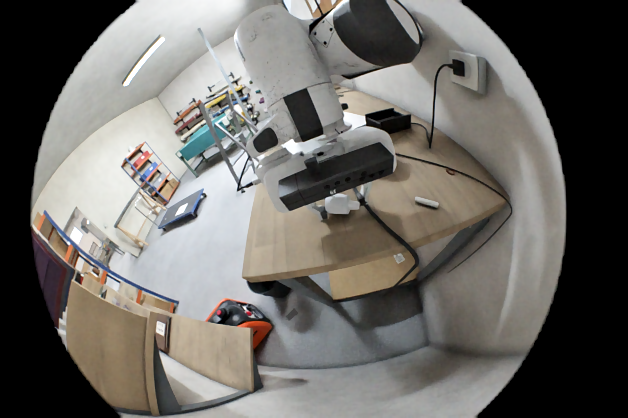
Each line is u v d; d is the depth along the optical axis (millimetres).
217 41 2199
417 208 222
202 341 512
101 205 1623
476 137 187
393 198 252
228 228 1727
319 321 860
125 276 2275
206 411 141
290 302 1002
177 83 3034
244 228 1627
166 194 3397
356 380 404
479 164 203
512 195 116
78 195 960
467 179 203
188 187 3329
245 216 1744
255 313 912
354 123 452
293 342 815
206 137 2692
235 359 435
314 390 371
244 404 236
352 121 467
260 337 840
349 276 781
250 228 331
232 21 1494
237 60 3002
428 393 128
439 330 435
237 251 1461
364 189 237
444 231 182
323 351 727
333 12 63
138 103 2347
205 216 2103
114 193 2009
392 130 366
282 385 432
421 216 211
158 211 3356
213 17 1019
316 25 94
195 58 2496
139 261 2294
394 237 211
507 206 137
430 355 364
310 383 448
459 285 344
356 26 62
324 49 111
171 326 600
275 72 114
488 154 166
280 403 270
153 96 2854
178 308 1243
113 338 86
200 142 2751
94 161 1343
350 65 120
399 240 201
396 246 202
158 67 1576
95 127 1079
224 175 2750
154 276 1746
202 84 3360
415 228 205
